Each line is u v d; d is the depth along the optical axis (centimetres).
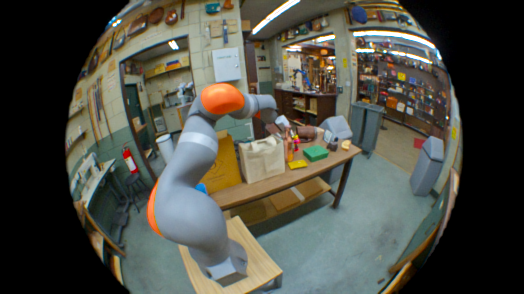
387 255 69.8
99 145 118.1
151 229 120.4
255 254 53.0
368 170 186.2
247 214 112.4
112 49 70.4
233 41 153.6
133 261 70.0
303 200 133.9
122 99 120.8
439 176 83.3
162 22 100.6
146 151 268.5
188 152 36.6
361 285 55.5
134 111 288.4
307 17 240.4
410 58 206.9
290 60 482.0
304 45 471.8
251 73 210.6
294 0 156.0
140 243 97.4
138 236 105.3
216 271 34.4
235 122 203.5
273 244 114.2
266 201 140.1
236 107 54.6
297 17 246.0
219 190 80.5
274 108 82.9
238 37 153.2
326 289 65.0
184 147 36.9
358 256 83.8
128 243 89.6
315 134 120.3
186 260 47.4
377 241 89.1
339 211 135.8
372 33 230.5
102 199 103.7
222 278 33.0
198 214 28.4
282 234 123.1
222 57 146.6
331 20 193.4
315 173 88.0
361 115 201.1
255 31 335.7
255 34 385.6
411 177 135.0
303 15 230.4
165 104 416.2
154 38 107.6
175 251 101.6
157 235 114.8
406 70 262.7
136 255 79.9
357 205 136.7
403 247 65.8
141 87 311.5
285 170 92.5
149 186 184.4
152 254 90.2
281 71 444.2
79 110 56.3
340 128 151.1
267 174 85.5
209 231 28.5
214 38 142.8
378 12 90.2
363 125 214.3
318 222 129.2
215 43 146.5
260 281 40.8
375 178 167.8
